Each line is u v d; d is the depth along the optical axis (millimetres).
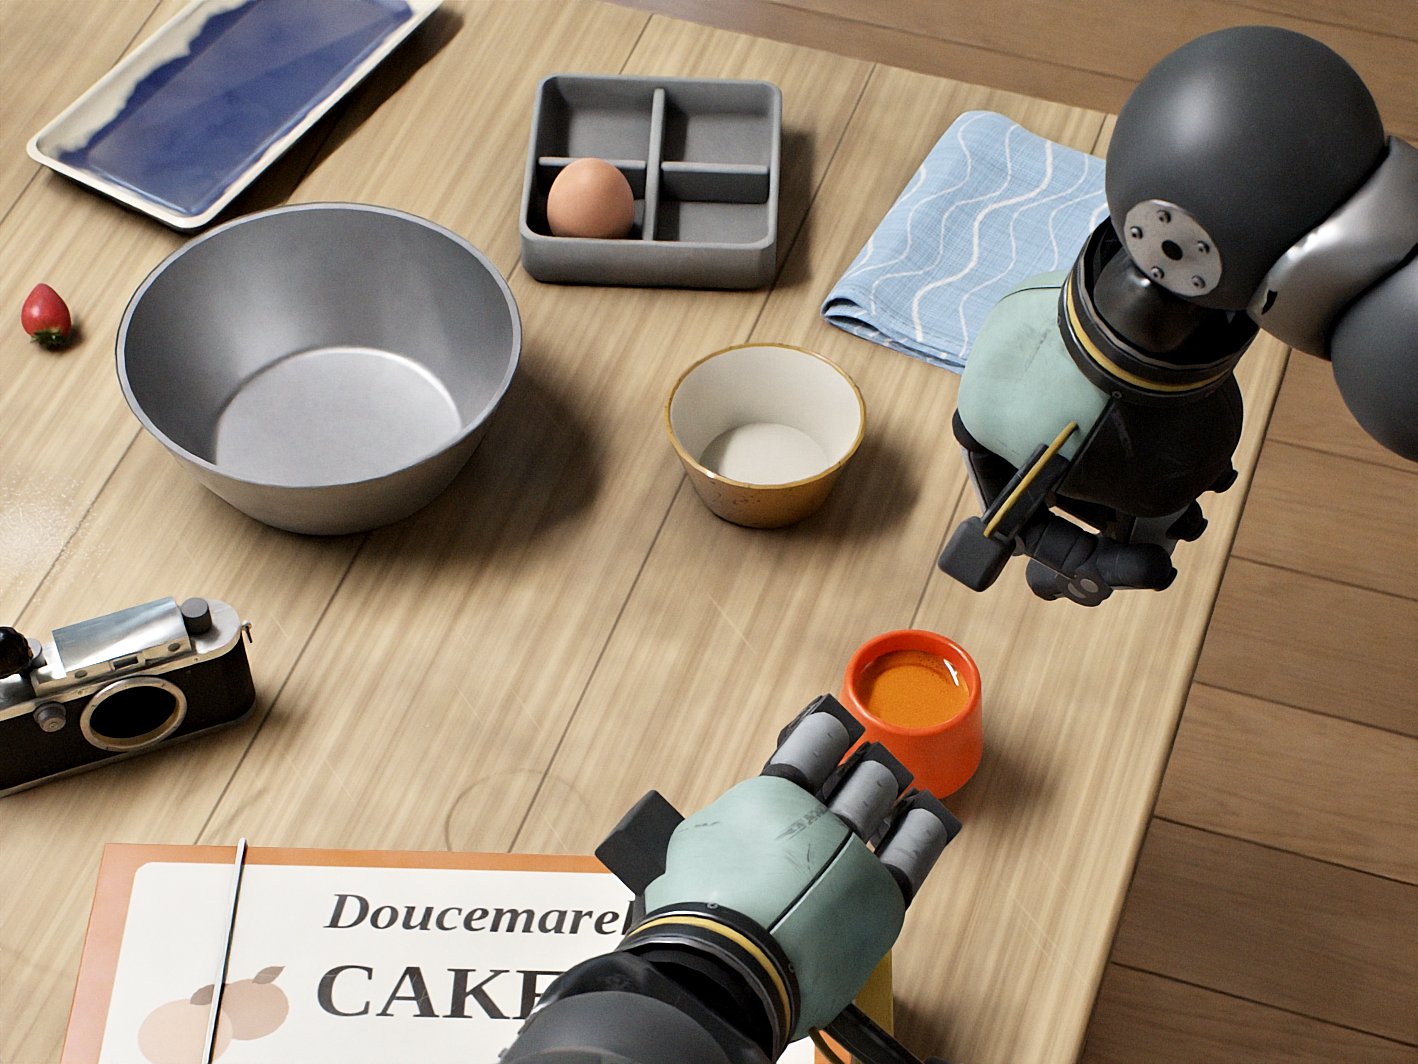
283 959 976
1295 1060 2048
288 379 1279
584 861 1003
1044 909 1105
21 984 1079
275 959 976
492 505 1237
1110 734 1160
